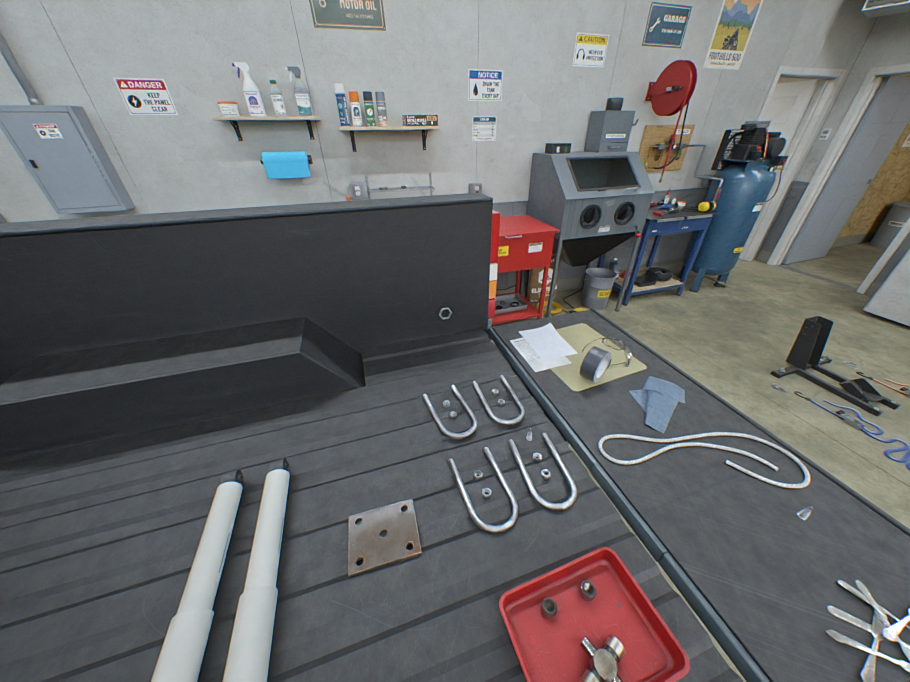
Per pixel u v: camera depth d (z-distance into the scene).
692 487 0.767
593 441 0.880
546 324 1.401
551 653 0.525
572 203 2.564
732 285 3.896
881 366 2.579
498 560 0.642
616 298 3.624
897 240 3.370
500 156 2.808
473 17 2.270
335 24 2.073
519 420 0.931
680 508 0.725
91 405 0.838
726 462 0.817
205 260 0.947
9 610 0.584
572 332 1.342
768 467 0.810
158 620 0.570
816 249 4.518
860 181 4.067
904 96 3.557
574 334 1.329
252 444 0.879
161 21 1.849
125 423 0.890
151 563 0.645
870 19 3.237
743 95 3.232
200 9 1.871
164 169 2.177
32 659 0.527
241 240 0.949
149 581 0.618
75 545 0.675
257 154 2.288
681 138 2.957
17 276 0.835
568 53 2.566
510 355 1.229
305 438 0.895
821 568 0.625
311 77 2.169
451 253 1.175
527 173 2.959
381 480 0.787
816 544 0.661
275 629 0.555
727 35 2.878
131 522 0.712
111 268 0.887
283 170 2.271
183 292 0.972
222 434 0.917
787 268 4.330
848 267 4.359
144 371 0.875
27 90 1.787
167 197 2.256
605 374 1.114
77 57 1.822
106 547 0.665
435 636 0.546
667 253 4.024
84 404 0.831
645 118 3.039
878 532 0.680
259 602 0.543
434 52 2.303
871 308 3.217
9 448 0.830
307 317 1.131
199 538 0.678
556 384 1.076
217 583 0.589
